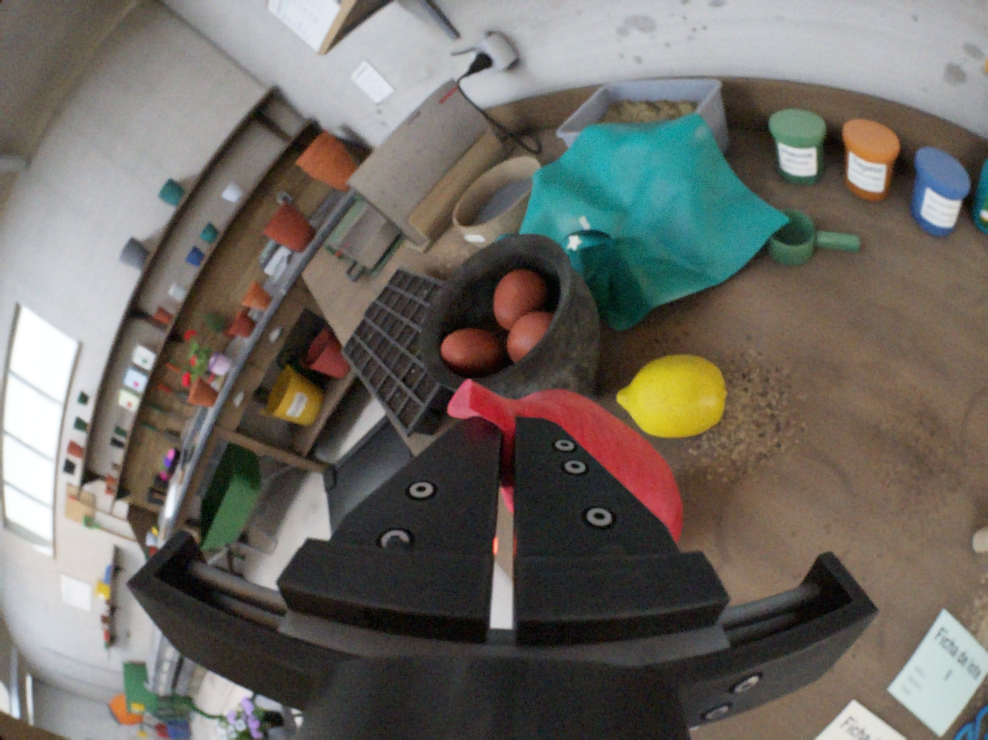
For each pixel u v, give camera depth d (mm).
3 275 688
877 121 207
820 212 291
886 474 173
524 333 320
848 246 242
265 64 1189
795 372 263
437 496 80
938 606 85
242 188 1711
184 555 52
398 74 869
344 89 1129
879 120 203
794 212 288
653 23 352
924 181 156
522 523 72
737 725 153
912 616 102
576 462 94
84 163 927
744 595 213
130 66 836
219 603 54
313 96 1338
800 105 292
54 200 858
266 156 1713
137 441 1756
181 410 1940
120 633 1833
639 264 377
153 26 782
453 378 323
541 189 463
